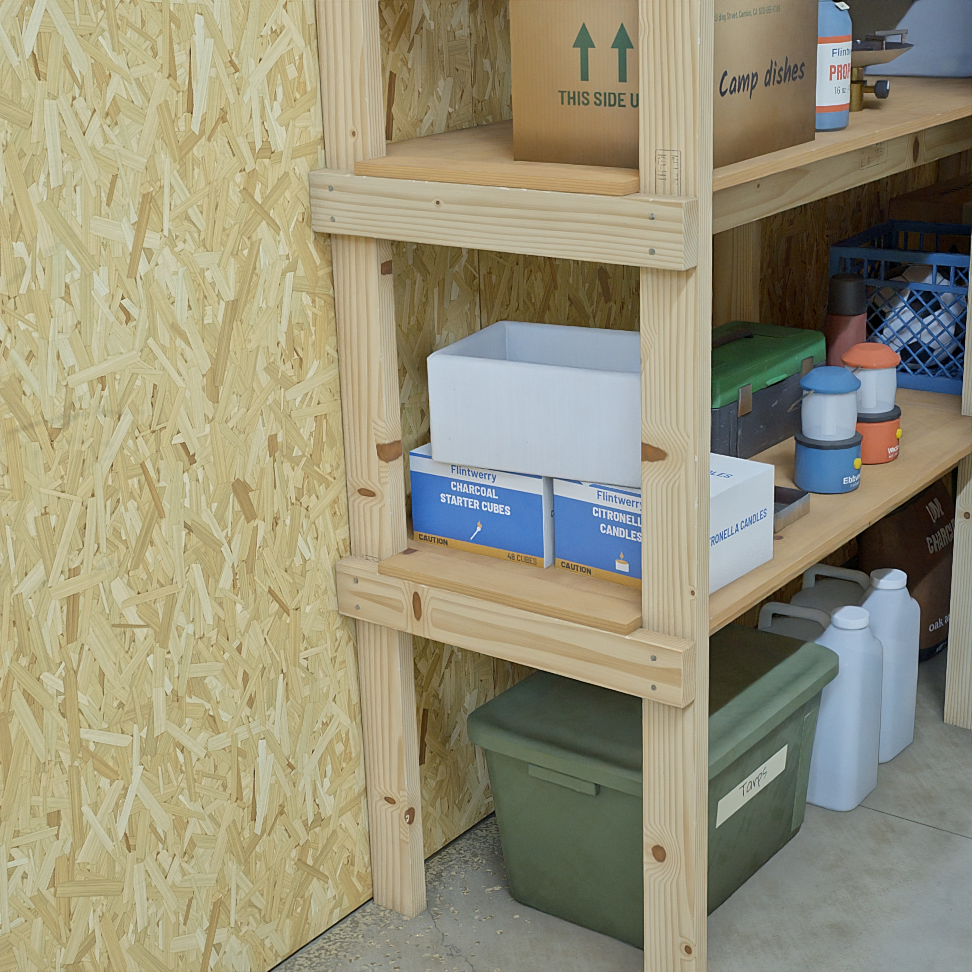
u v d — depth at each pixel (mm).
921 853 3037
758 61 2321
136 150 2243
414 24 2648
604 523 2515
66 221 2170
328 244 2573
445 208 2374
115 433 2295
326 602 2710
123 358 2285
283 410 2555
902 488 2894
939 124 2756
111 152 2210
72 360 2215
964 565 3378
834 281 3260
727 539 2491
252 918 2695
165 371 2350
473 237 2359
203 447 2433
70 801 2342
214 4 2310
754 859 2968
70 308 2198
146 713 2431
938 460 3030
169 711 2467
